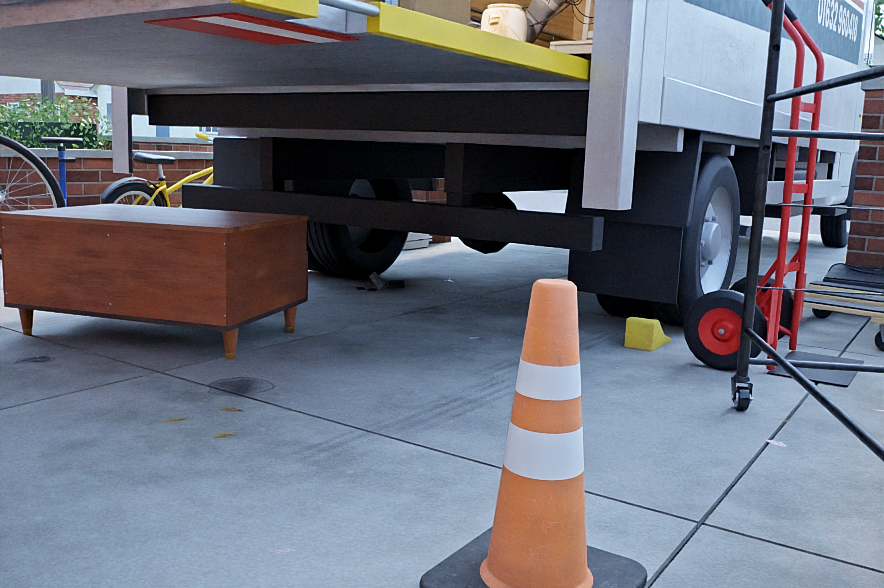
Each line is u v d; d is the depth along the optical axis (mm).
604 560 1254
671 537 1387
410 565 1260
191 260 2348
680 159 2680
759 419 2048
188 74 2434
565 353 1113
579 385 1138
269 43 1592
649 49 2130
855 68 5120
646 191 2731
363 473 1612
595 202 2130
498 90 2351
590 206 2139
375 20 1404
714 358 2510
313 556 1275
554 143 2734
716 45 2612
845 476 1687
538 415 1118
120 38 1616
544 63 1911
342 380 2251
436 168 3942
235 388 2137
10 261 2524
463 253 5176
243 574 1212
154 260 2381
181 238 2346
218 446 1723
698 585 1231
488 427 1913
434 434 1851
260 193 3098
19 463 1584
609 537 1379
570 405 1123
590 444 1825
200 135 5093
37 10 1434
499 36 1730
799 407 2162
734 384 2112
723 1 2615
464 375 2351
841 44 4573
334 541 1327
